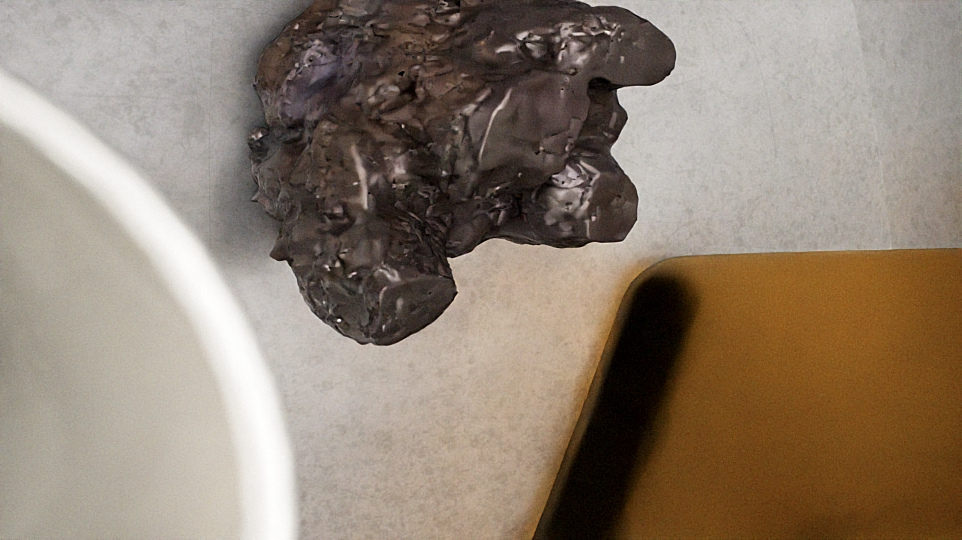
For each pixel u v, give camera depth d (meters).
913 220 0.386
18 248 0.097
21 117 0.066
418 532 0.285
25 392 0.119
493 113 0.191
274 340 0.256
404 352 0.277
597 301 0.313
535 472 0.306
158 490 0.092
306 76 0.225
